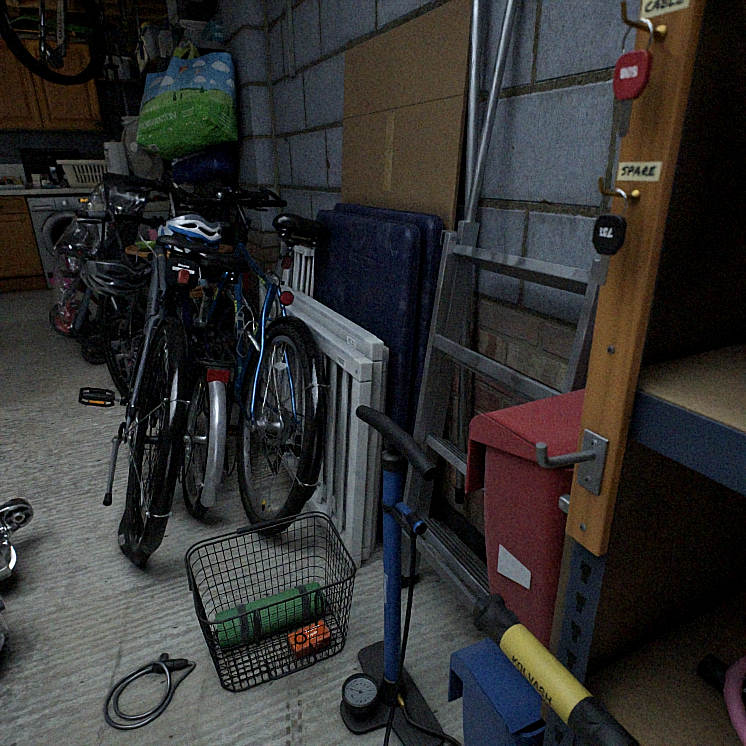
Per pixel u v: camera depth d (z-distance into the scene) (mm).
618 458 436
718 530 653
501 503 668
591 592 503
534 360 1185
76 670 1210
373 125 1604
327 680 1179
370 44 1568
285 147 2456
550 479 573
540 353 1164
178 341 1386
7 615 1362
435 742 1037
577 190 999
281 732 1072
